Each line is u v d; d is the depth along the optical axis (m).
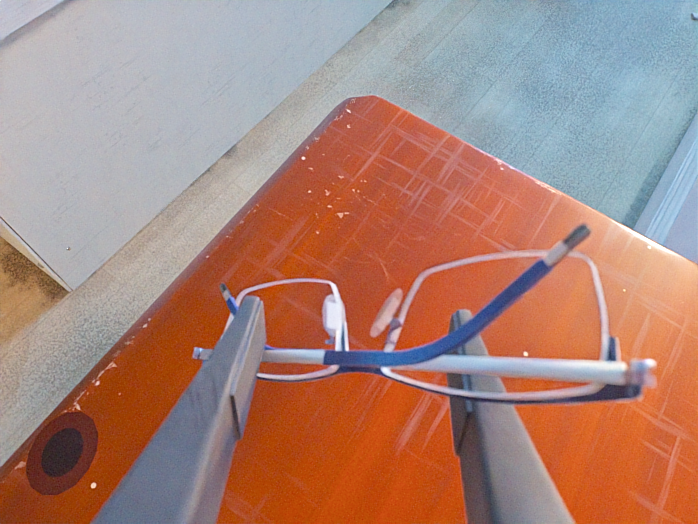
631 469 0.252
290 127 1.283
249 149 1.245
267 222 0.304
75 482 0.236
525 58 1.440
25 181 0.812
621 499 0.246
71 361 0.993
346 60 1.399
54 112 0.785
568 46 1.472
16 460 0.243
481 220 0.313
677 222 0.972
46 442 0.243
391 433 0.254
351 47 1.422
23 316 1.028
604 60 1.454
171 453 0.102
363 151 0.332
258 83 1.189
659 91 1.411
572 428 0.260
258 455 0.246
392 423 0.256
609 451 0.256
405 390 0.264
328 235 0.303
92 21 0.752
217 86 1.072
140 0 0.800
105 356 0.273
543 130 1.324
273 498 0.238
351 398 0.261
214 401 0.113
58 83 0.763
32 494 0.233
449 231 0.308
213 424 0.108
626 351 0.280
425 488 0.244
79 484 0.236
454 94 1.364
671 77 1.438
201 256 0.299
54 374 0.980
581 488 0.247
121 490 0.096
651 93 1.405
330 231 0.304
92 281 1.069
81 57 0.770
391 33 1.456
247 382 0.129
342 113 0.346
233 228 0.305
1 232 0.987
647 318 0.290
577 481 0.249
